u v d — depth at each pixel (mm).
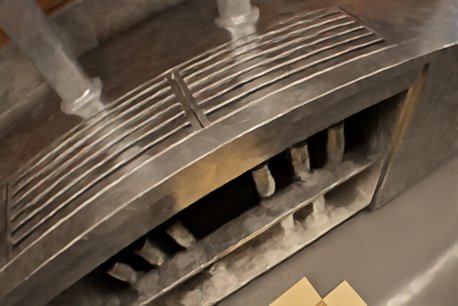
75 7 438
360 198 1194
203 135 391
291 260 1218
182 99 431
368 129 878
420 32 508
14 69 434
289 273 1195
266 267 1079
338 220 1154
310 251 1233
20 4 246
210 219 797
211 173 435
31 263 311
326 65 455
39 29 295
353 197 1197
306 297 1020
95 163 383
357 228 1273
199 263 744
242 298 1152
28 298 346
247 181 847
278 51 477
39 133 424
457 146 1274
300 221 1155
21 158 400
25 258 314
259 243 1119
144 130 405
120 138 404
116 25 539
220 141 385
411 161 1015
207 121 406
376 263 1205
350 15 537
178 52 493
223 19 519
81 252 367
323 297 1151
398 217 1292
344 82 432
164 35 531
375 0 572
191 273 733
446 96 725
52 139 413
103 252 403
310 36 504
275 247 1112
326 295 1154
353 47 480
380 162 930
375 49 478
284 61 463
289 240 1123
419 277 1175
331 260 1215
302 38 498
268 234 1134
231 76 451
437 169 1401
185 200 446
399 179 1109
